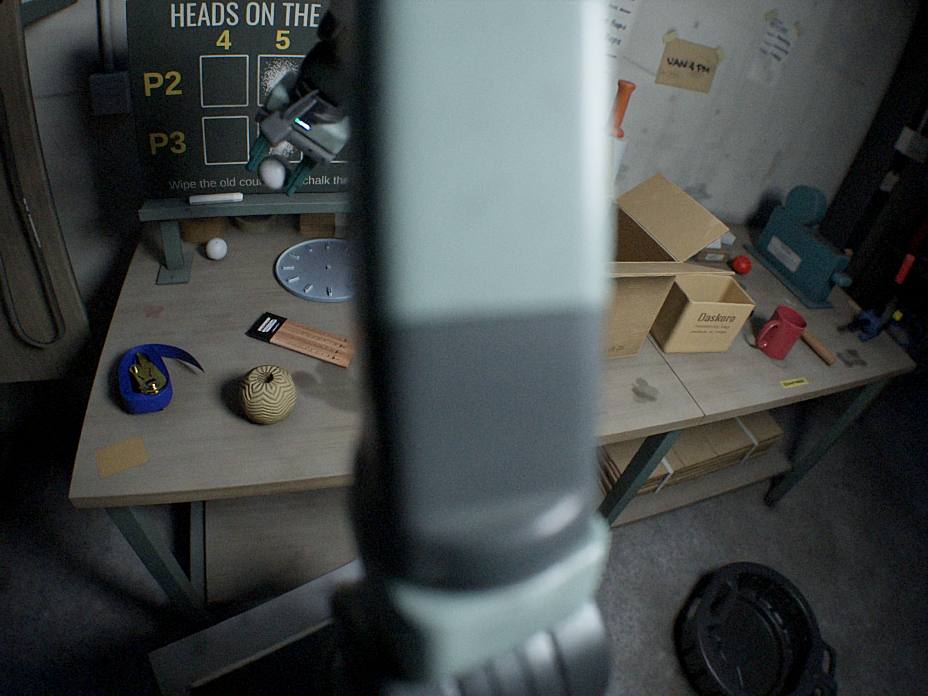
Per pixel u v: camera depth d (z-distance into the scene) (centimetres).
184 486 57.5
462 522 14.8
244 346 77.3
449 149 12.1
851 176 161.3
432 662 15.8
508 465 15.0
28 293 75.3
